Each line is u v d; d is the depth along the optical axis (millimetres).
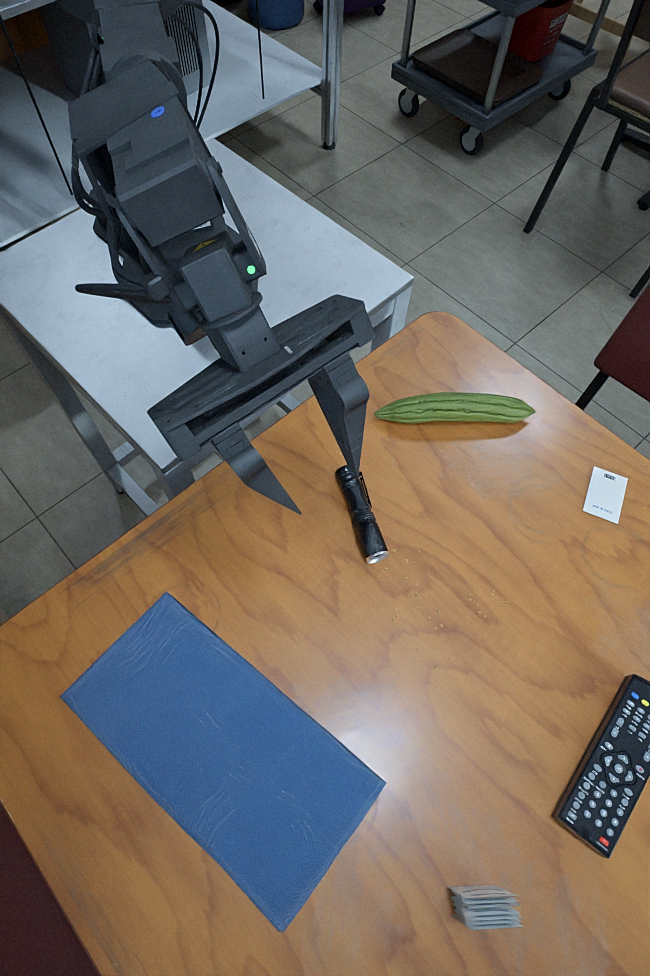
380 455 692
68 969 697
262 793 523
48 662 577
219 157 991
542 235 1969
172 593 611
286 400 1473
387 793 527
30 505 1478
